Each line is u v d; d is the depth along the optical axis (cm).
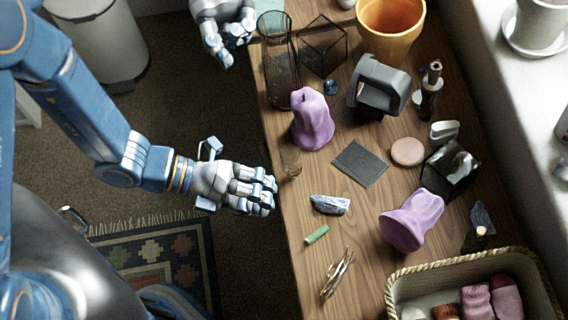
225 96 218.4
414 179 115.7
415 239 102.2
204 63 224.6
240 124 213.4
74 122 75.1
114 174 85.0
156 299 161.6
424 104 115.7
